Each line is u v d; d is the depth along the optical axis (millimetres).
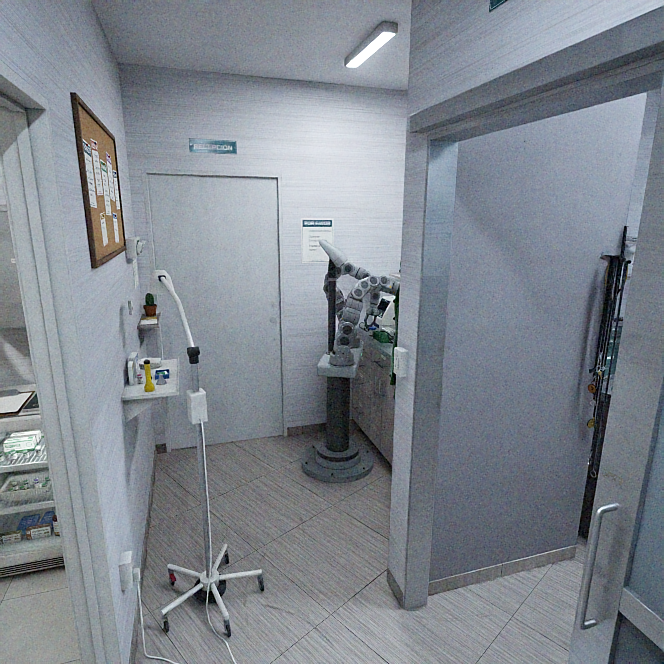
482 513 2274
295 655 1975
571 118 1902
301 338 3767
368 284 3040
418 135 1766
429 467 2044
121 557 1822
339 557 2543
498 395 2129
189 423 3672
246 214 3427
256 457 3584
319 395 3937
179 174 3234
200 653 1981
